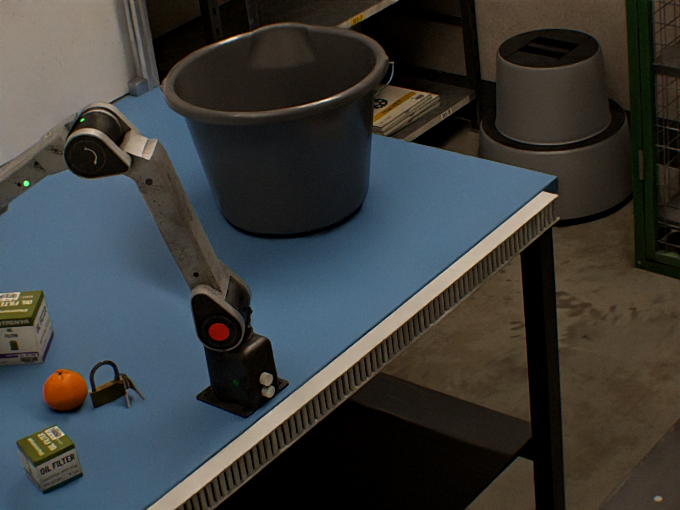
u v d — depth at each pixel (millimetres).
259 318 2171
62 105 2826
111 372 2094
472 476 2612
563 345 3338
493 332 3419
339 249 2316
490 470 2620
